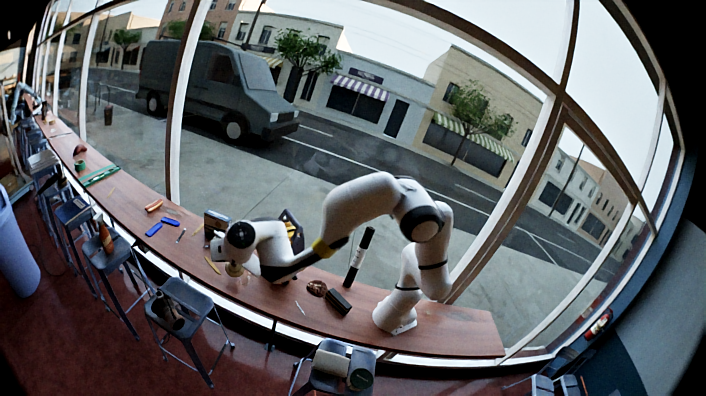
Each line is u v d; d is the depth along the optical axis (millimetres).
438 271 639
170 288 848
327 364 820
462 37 654
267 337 1443
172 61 4171
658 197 711
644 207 644
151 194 974
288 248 556
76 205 780
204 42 3968
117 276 1171
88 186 713
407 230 487
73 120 2606
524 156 795
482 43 615
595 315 1197
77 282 802
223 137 4870
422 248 626
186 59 765
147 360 792
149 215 845
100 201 704
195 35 731
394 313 782
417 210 483
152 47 3996
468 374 1494
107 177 867
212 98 4520
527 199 828
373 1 639
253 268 625
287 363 1328
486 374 1509
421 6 590
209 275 751
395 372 1483
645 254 772
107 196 762
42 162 652
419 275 685
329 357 859
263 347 1381
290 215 794
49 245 732
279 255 524
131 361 697
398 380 1409
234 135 4796
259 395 1003
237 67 4208
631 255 994
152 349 891
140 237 710
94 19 586
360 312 869
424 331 847
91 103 3916
